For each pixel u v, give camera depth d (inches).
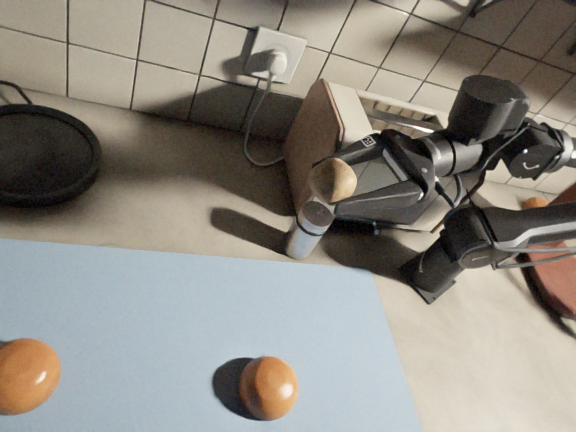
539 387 26.67
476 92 17.84
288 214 28.37
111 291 20.26
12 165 22.06
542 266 34.04
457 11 27.44
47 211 21.87
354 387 21.76
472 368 25.66
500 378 25.96
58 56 25.54
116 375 17.96
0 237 20.07
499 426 23.67
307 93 28.44
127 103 28.73
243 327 21.62
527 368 27.35
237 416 18.72
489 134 18.56
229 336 21.02
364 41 28.04
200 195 26.54
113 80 27.29
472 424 23.10
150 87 28.09
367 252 28.83
